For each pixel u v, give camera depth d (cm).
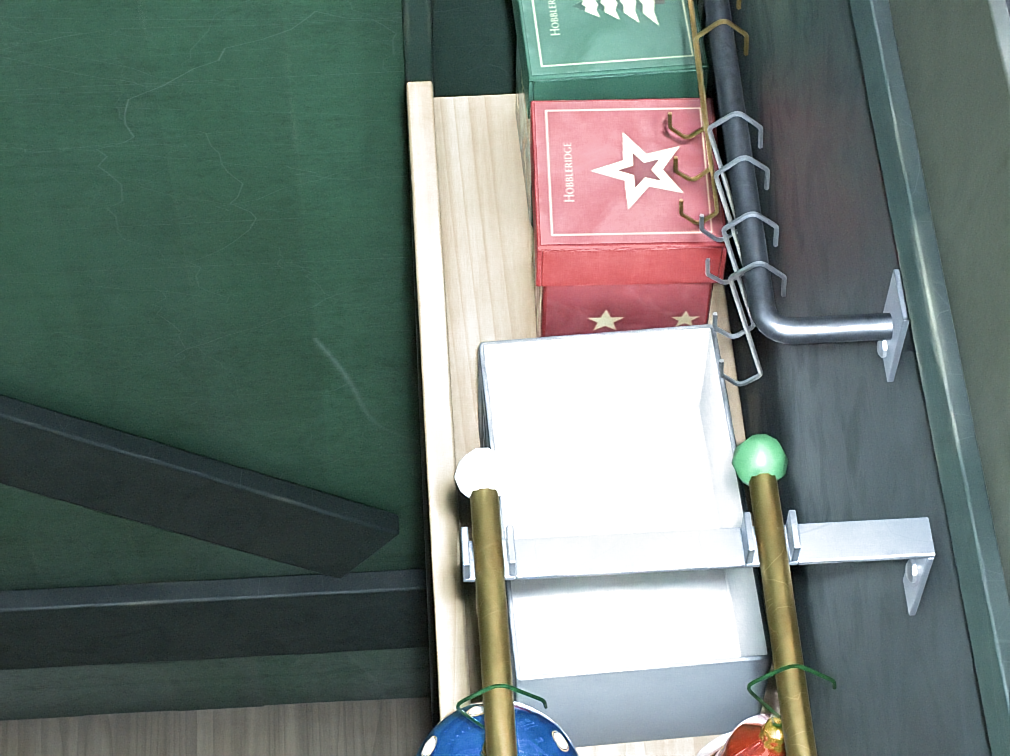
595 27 99.3
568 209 94.1
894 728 73.4
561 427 100.8
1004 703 58.4
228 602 180.9
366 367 158.7
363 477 170.6
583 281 95.1
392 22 130.5
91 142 137.4
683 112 96.9
